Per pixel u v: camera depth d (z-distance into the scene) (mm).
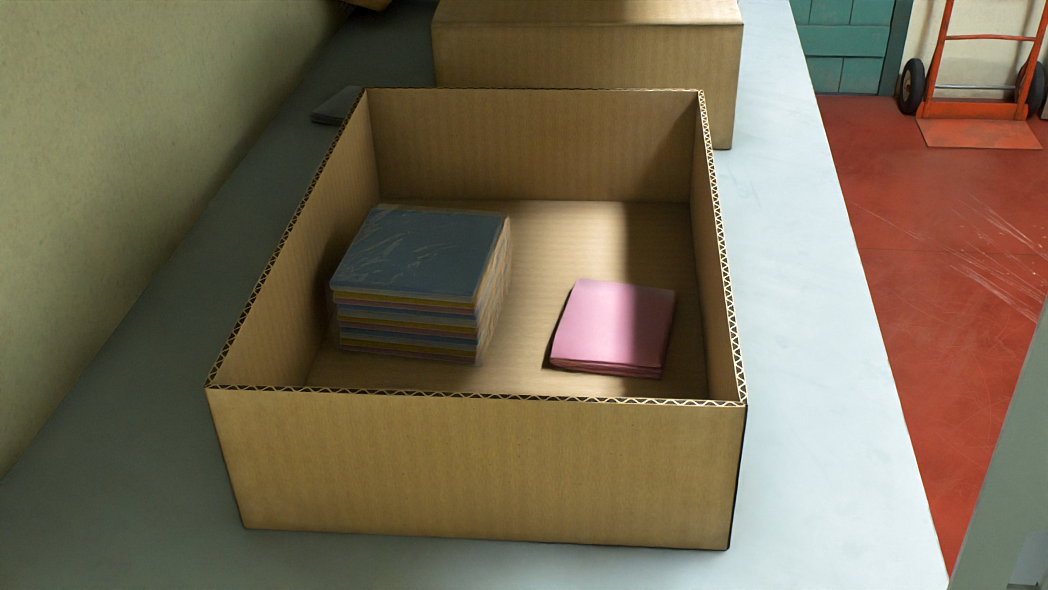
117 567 435
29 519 460
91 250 580
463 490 422
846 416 500
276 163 742
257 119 817
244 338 437
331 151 569
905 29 3504
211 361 551
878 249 2829
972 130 3399
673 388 514
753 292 589
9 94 499
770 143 744
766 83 833
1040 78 3363
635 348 528
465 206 673
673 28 685
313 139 773
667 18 687
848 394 513
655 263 609
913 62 3442
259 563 435
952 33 3496
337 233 581
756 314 571
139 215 633
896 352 2451
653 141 644
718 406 383
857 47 3548
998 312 2571
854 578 419
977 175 3158
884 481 463
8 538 451
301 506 437
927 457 2157
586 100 631
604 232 640
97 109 579
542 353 541
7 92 498
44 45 526
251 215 681
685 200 668
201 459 489
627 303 561
